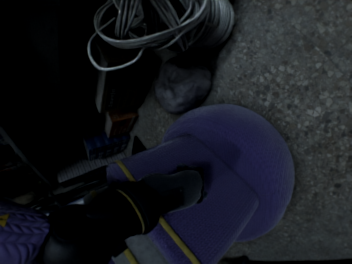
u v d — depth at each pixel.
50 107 0.895
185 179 0.187
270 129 0.419
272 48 0.390
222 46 0.514
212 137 0.433
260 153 0.354
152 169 0.346
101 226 0.108
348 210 0.287
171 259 0.210
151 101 0.940
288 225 0.452
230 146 0.394
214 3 0.351
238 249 0.677
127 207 0.134
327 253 0.332
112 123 0.987
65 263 0.074
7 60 0.488
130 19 0.233
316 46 0.296
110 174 0.327
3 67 0.495
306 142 0.377
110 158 1.461
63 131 1.178
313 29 0.287
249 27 0.420
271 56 0.400
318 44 0.290
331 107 0.305
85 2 0.530
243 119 0.417
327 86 0.302
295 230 0.430
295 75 0.363
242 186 0.365
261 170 0.345
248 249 0.624
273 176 0.335
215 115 0.450
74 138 1.362
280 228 0.480
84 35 0.667
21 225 0.075
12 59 0.503
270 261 0.529
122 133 1.218
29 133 0.807
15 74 0.565
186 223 0.262
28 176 0.919
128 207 0.135
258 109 0.479
